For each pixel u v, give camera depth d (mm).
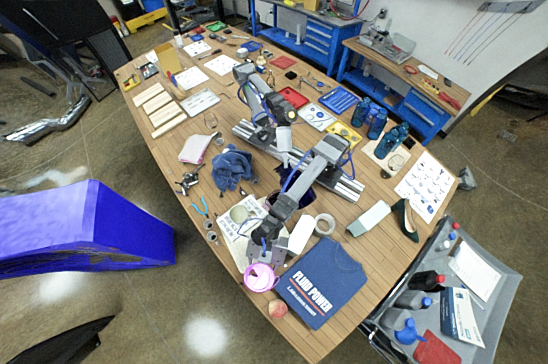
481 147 2277
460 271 900
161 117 1307
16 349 1374
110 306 1494
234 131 1200
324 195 1041
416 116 1967
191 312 1528
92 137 2488
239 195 1050
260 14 3519
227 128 1256
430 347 745
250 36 1831
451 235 910
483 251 912
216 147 1191
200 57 1652
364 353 1331
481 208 1867
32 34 1859
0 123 2688
